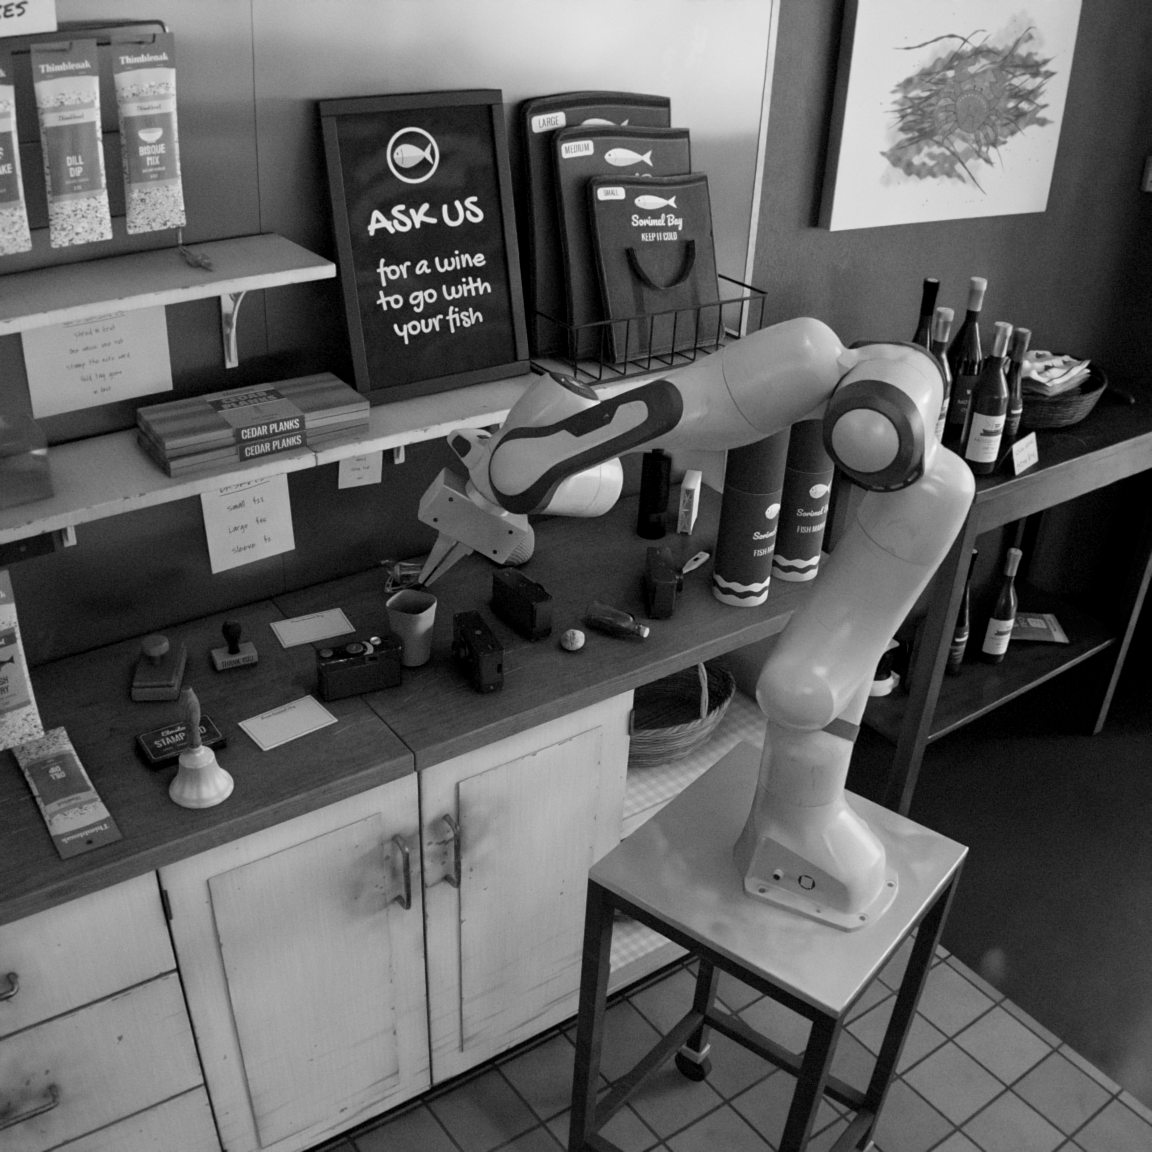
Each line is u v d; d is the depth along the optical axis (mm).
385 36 1622
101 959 1479
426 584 1638
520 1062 2242
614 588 2016
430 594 1971
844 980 1431
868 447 1180
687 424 1299
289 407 1628
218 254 1553
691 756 2253
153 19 1397
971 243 2613
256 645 1816
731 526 1923
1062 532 3474
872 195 2302
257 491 1835
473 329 1830
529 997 2077
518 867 1893
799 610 1380
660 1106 2168
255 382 1754
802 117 2152
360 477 1937
